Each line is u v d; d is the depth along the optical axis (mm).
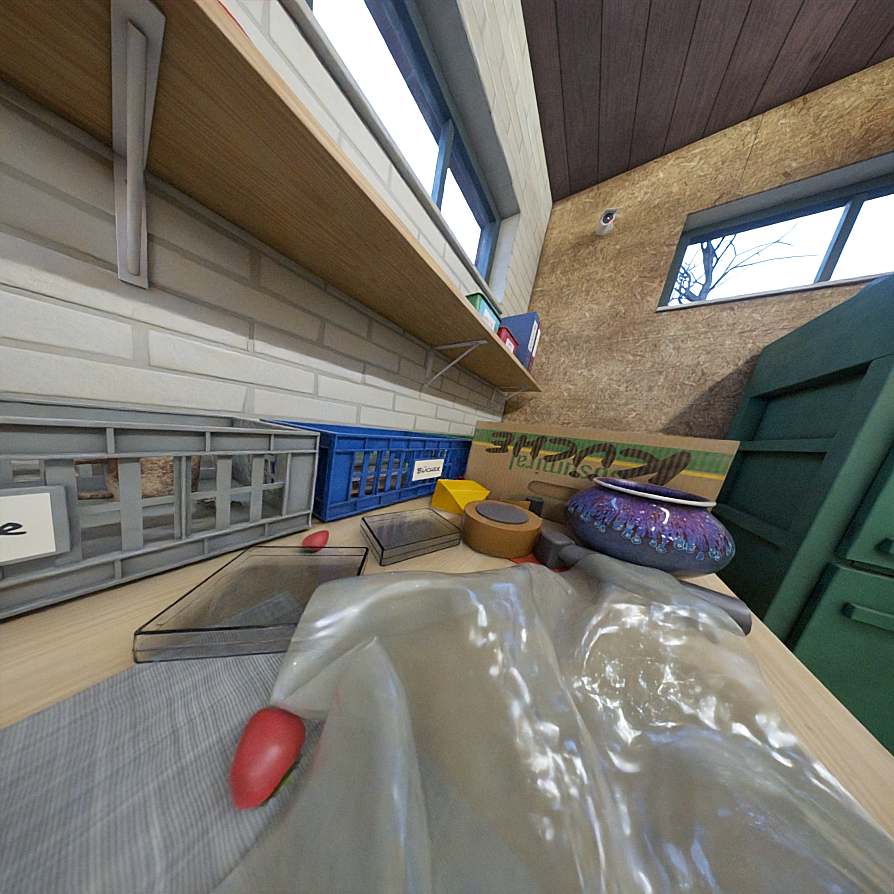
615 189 1215
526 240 1229
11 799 77
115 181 279
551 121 1033
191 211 334
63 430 133
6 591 131
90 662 119
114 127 248
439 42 651
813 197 938
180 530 185
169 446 168
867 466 496
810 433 680
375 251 390
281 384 478
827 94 853
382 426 736
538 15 779
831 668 512
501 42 734
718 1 720
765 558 700
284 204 321
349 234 360
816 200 934
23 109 235
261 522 228
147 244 311
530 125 984
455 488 393
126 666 119
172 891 65
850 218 898
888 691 475
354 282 485
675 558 204
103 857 69
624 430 1224
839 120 840
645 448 333
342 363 575
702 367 1055
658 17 758
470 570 236
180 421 349
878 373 499
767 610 581
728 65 834
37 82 221
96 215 279
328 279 485
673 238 1096
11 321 254
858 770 111
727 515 860
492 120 801
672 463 317
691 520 214
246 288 400
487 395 1323
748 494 849
